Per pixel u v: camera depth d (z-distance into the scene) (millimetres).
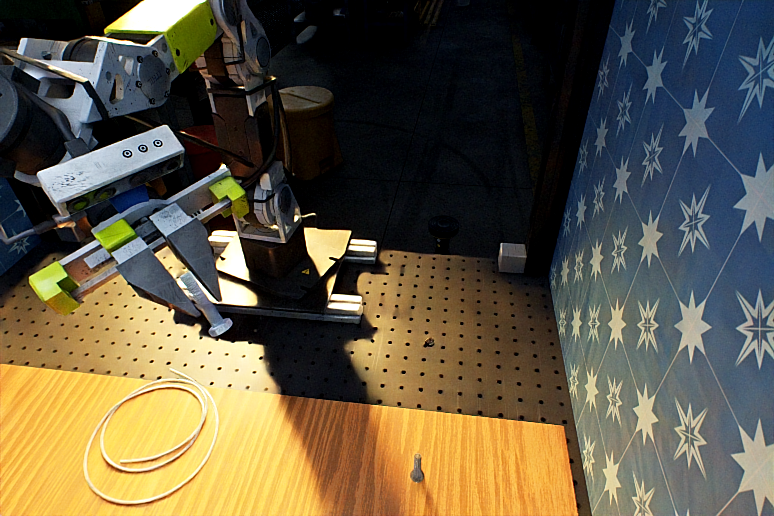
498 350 678
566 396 616
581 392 569
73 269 359
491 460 551
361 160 2815
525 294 769
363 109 3429
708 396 302
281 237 710
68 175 315
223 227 2314
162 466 557
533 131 3054
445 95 3595
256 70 571
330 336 708
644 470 385
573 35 572
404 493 525
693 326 326
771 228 254
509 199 2432
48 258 879
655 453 368
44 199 886
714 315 302
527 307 743
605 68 564
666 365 361
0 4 1690
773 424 242
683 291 343
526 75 3888
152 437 587
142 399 631
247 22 534
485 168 2694
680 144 363
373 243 833
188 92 2392
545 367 652
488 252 2100
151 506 522
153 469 555
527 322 718
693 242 334
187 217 369
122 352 696
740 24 296
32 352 702
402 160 2799
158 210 379
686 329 335
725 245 295
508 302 753
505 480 532
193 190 391
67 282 342
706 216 319
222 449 572
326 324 734
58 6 1659
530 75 3886
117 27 438
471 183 2569
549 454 554
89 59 389
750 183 275
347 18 4609
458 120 3226
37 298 794
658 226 391
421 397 621
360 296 774
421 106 3445
